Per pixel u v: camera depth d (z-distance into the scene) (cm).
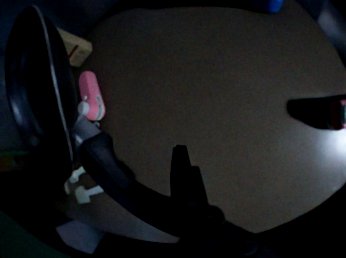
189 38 19.4
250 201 15.1
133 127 23.2
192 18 19.1
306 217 59.0
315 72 10.7
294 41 11.9
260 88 15.2
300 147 12.4
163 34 21.4
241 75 16.3
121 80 24.9
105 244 117.4
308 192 10.8
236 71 16.5
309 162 11.5
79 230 217.9
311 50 10.5
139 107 22.8
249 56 15.6
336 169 8.3
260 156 15.1
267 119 14.8
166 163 20.6
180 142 19.7
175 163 6.6
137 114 23.0
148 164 21.9
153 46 22.1
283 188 13.1
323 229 30.3
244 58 15.9
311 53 10.6
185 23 19.6
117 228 25.7
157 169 21.2
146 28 23.1
